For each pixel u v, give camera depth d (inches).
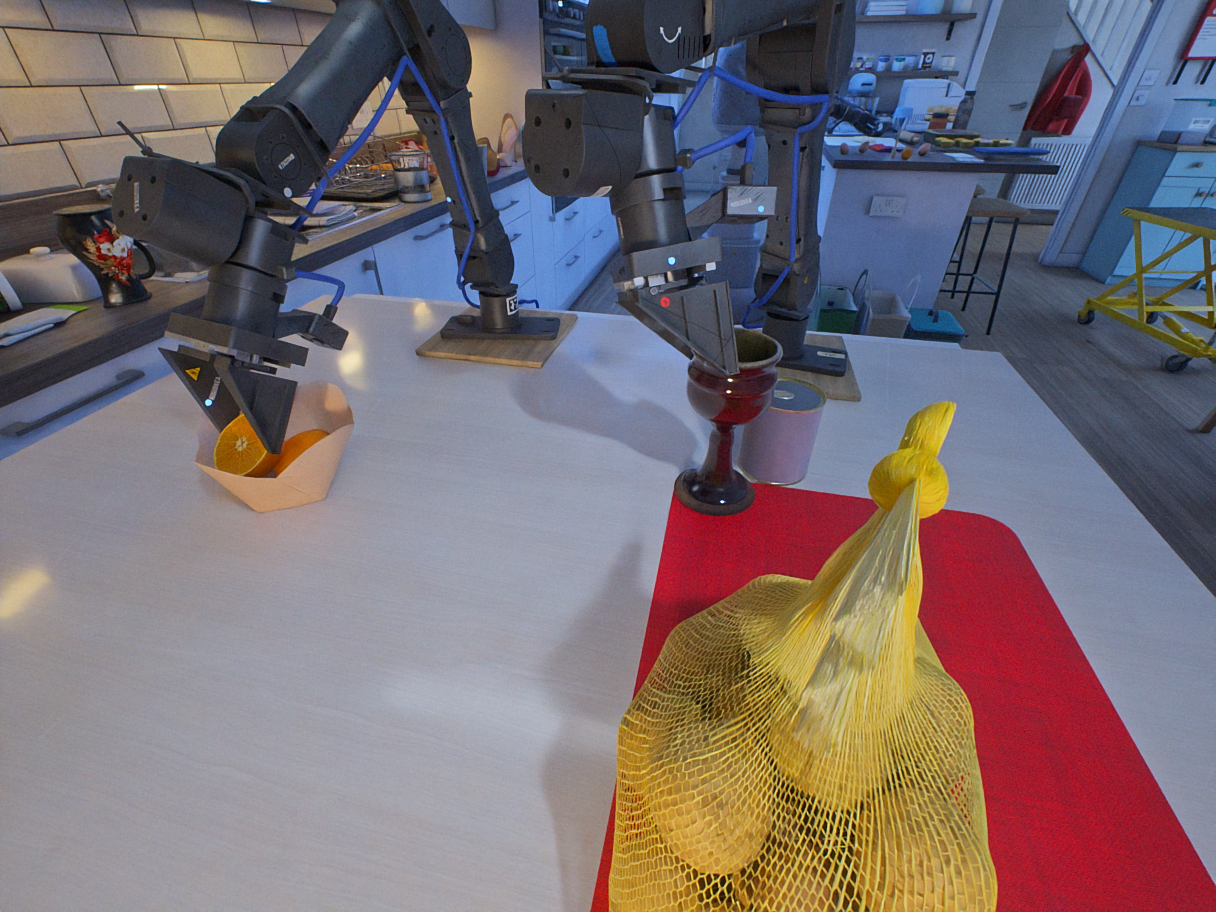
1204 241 115.19
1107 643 16.32
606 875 11.59
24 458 24.42
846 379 29.63
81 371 31.87
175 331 19.20
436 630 16.78
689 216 17.12
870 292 100.15
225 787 13.09
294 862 11.84
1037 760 13.50
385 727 14.28
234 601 17.73
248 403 19.22
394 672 15.60
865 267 108.45
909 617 9.12
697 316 16.72
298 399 24.52
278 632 16.73
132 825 12.43
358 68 20.54
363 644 16.37
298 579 18.49
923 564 18.90
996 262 169.96
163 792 13.00
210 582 18.40
